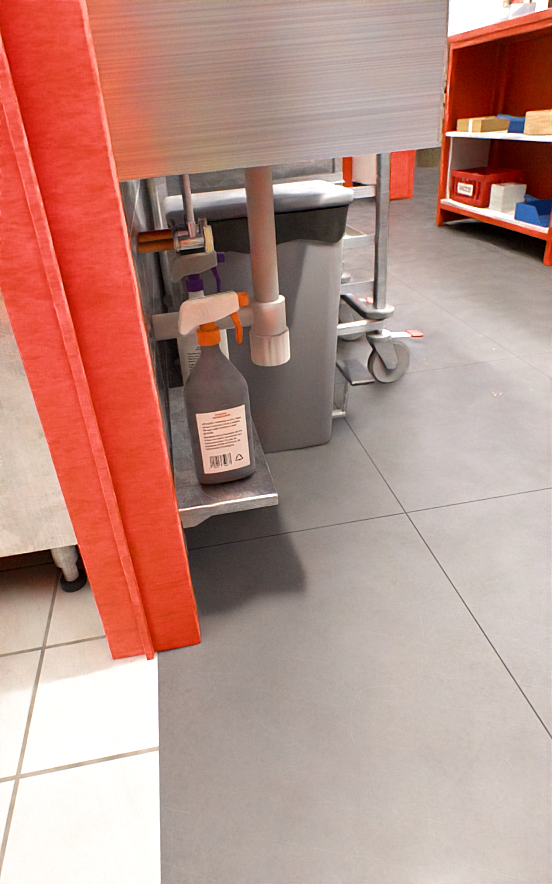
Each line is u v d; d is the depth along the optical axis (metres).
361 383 1.282
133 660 0.848
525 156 2.946
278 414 1.265
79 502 0.706
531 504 1.081
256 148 0.589
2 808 0.679
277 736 0.727
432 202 4.114
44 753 0.734
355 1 0.541
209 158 0.587
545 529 1.018
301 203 1.026
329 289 1.128
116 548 0.750
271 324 0.876
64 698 0.802
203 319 0.733
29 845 0.641
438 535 1.028
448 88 3.038
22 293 0.575
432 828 0.622
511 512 1.066
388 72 0.574
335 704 0.758
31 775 0.711
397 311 2.108
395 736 0.714
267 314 0.868
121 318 0.603
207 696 0.785
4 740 0.755
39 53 0.482
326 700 0.765
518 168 3.018
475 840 0.608
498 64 3.013
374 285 1.454
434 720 0.728
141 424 0.667
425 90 0.588
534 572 0.931
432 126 0.606
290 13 0.537
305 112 0.580
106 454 0.679
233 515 1.130
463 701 0.747
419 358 1.718
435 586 0.923
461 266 2.567
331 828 0.630
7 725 0.773
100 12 0.515
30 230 0.548
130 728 0.754
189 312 0.725
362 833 0.623
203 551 1.045
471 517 1.063
